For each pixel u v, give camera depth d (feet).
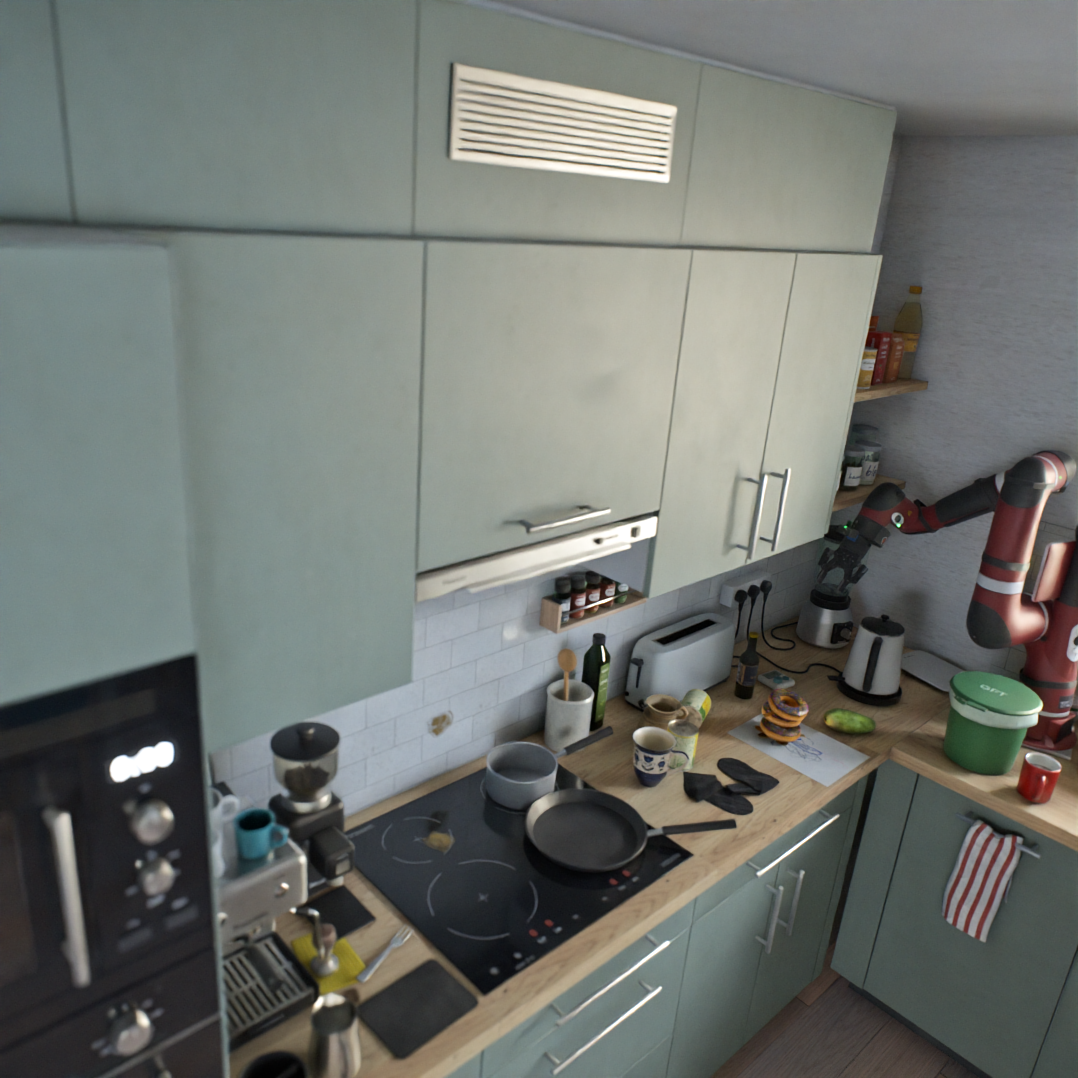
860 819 8.628
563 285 4.794
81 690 2.892
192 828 3.339
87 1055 3.331
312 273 3.809
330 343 3.966
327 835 5.474
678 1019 6.846
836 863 8.162
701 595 8.776
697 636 8.226
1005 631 7.606
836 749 7.708
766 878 7.168
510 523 5.070
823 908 8.294
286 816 5.435
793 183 6.054
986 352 8.563
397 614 4.708
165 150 3.370
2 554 2.609
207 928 3.529
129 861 3.201
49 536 2.682
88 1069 3.353
